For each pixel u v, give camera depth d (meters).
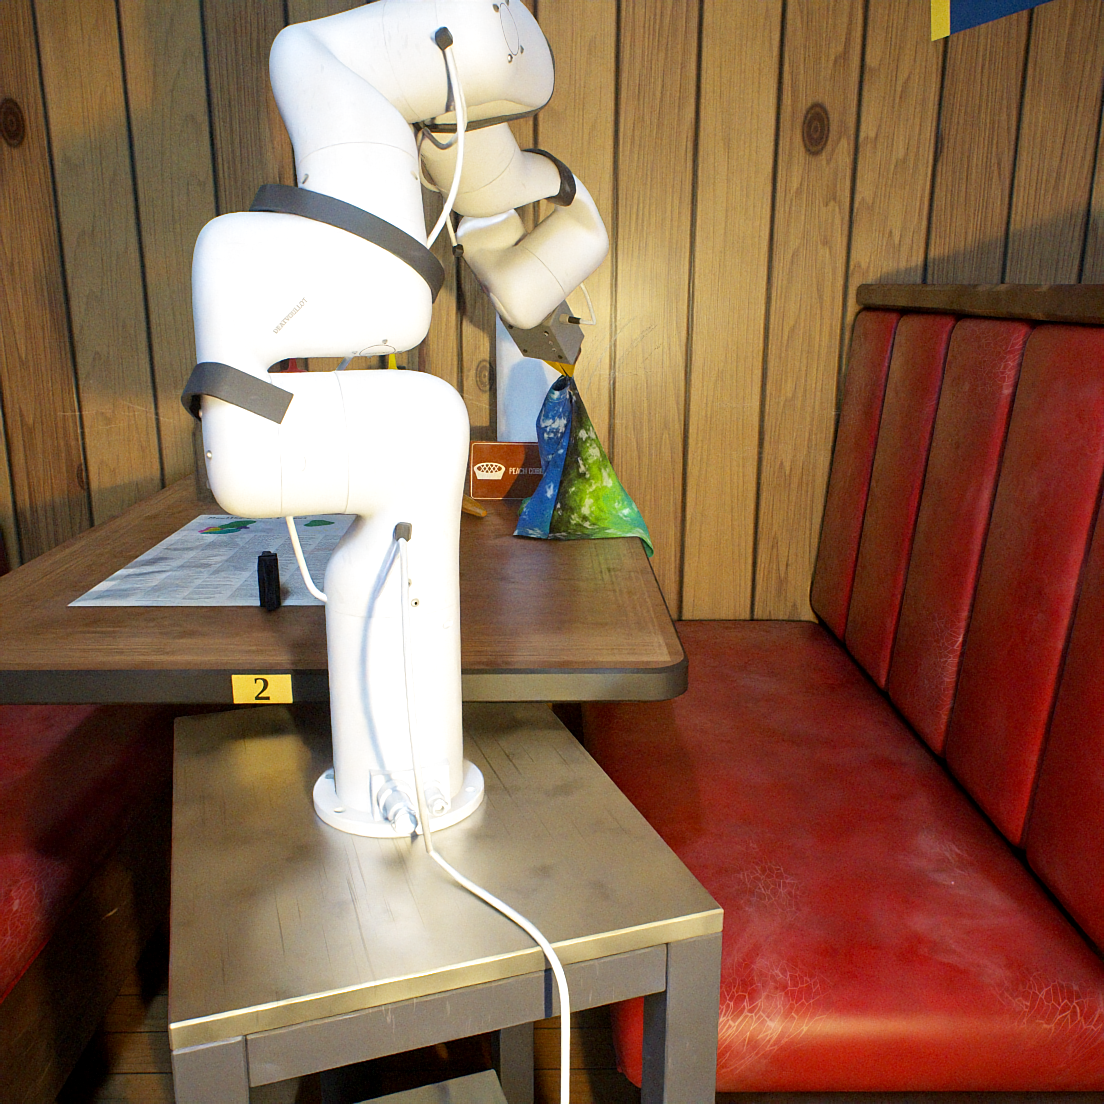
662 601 1.091
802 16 1.782
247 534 1.373
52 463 1.956
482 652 0.939
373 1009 0.582
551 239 1.083
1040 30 1.793
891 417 1.638
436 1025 0.597
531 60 0.811
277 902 0.650
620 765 1.390
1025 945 1.019
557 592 1.122
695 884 0.670
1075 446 1.083
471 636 0.982
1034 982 0.967
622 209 1.856
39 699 0.898
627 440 1.958
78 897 1.246
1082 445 1.070
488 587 1.140
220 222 0.668
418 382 0.694
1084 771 1.017
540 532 1.375
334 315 0.682
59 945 1.296
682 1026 0.654
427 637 0.714
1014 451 1.217
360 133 0.694
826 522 1.938
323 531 1.390
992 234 1.874
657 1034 0.666
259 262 0.658
